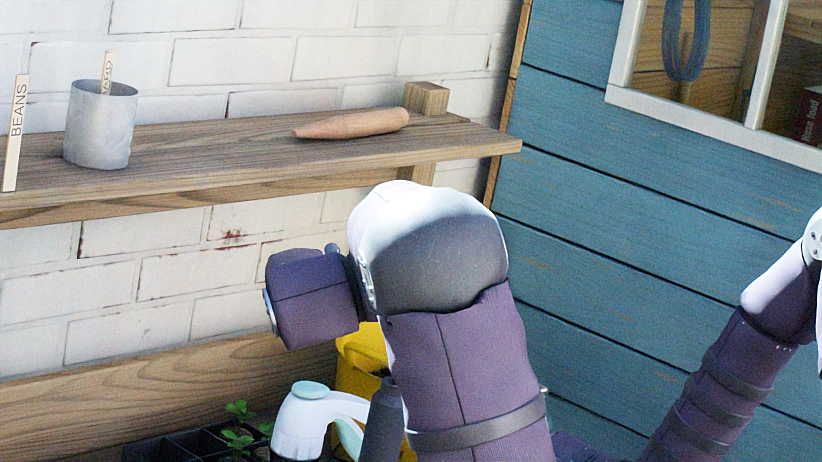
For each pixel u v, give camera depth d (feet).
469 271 3.241
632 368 7.562
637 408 7.539
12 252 6.268
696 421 4.761
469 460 3.232
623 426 7.632
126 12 6.328
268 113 7.056
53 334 6.542
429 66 7.764
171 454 6.470
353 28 7.310
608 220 7.645
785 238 6.926
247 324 7.363
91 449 6.578
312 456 5.803
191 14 6.575
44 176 5.473
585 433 7.777
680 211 7.335
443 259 3.233
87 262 6.569
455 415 3.236
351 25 7.295
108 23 6.292
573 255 7.805
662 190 7.410
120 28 6.329
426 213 3.282
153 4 6.415
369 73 7.465
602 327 7.690
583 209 7.754
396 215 3.311
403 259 3.251
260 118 6.817
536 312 7.993
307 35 7.108
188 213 6.884
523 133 8.016
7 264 6.267
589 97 7.702
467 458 3.233
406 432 3.361
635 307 7.540
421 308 3.261
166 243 6.842
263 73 6.969
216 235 7.055
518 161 8.042
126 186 5.577
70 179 5.489
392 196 3.583
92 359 6.731
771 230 6.970
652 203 7.451
